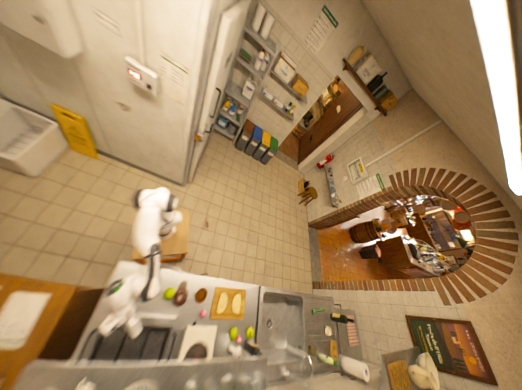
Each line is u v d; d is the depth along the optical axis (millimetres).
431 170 1843
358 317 2038
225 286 1254
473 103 920
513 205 1237
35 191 1386
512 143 612
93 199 1620
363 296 2070
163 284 1035
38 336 666
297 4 1812
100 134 1561
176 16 803
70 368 463
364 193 2548
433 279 1539
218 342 1075
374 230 3830
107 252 1522
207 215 2289
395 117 2478
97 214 1592
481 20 388
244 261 2324
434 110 1975
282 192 3488
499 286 1179
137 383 521
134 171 1963
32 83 1165
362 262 4238
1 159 1189
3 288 658
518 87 457
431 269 4949
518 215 1199
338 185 3108
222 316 1139
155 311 957
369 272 4239
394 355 1148
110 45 930
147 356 808
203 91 1184
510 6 338
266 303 1659
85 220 1519
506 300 1128
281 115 2991
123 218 1708
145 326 852
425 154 1953
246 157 3281
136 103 1241
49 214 1386
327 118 3900
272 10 1875
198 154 1888
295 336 1550
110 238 1578
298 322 1578
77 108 1327
